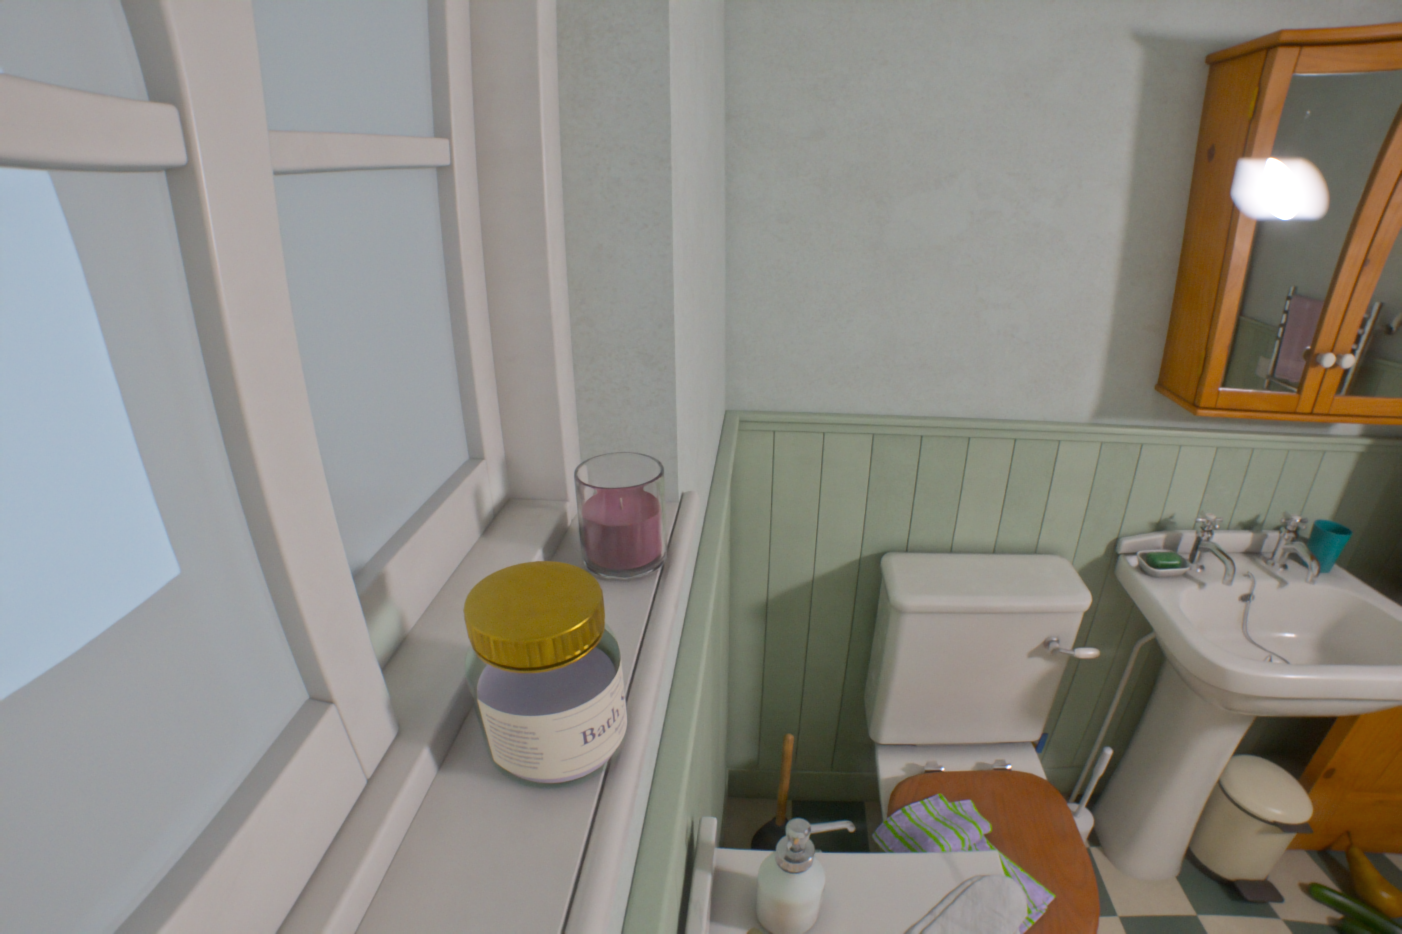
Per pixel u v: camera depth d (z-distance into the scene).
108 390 0.171
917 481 1.311
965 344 1.207
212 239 0.193
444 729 0.342
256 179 0.210
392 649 0.388
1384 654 1.038
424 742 0.325
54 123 0.140
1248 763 1.328
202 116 0.181
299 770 0.241
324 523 0.269
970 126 1.052
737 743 1.642
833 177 1.116
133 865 0.175
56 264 0.152
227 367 0.211
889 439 1.283
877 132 1.076
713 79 0.850
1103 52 0.968
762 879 0.628
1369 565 1.276
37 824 0.150
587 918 0.256
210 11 0.178
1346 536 1.126
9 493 0.143
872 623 1.456
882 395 1.264
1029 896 0.944
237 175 0.200
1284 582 1.158
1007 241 1.123
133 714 0.178
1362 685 0.898
